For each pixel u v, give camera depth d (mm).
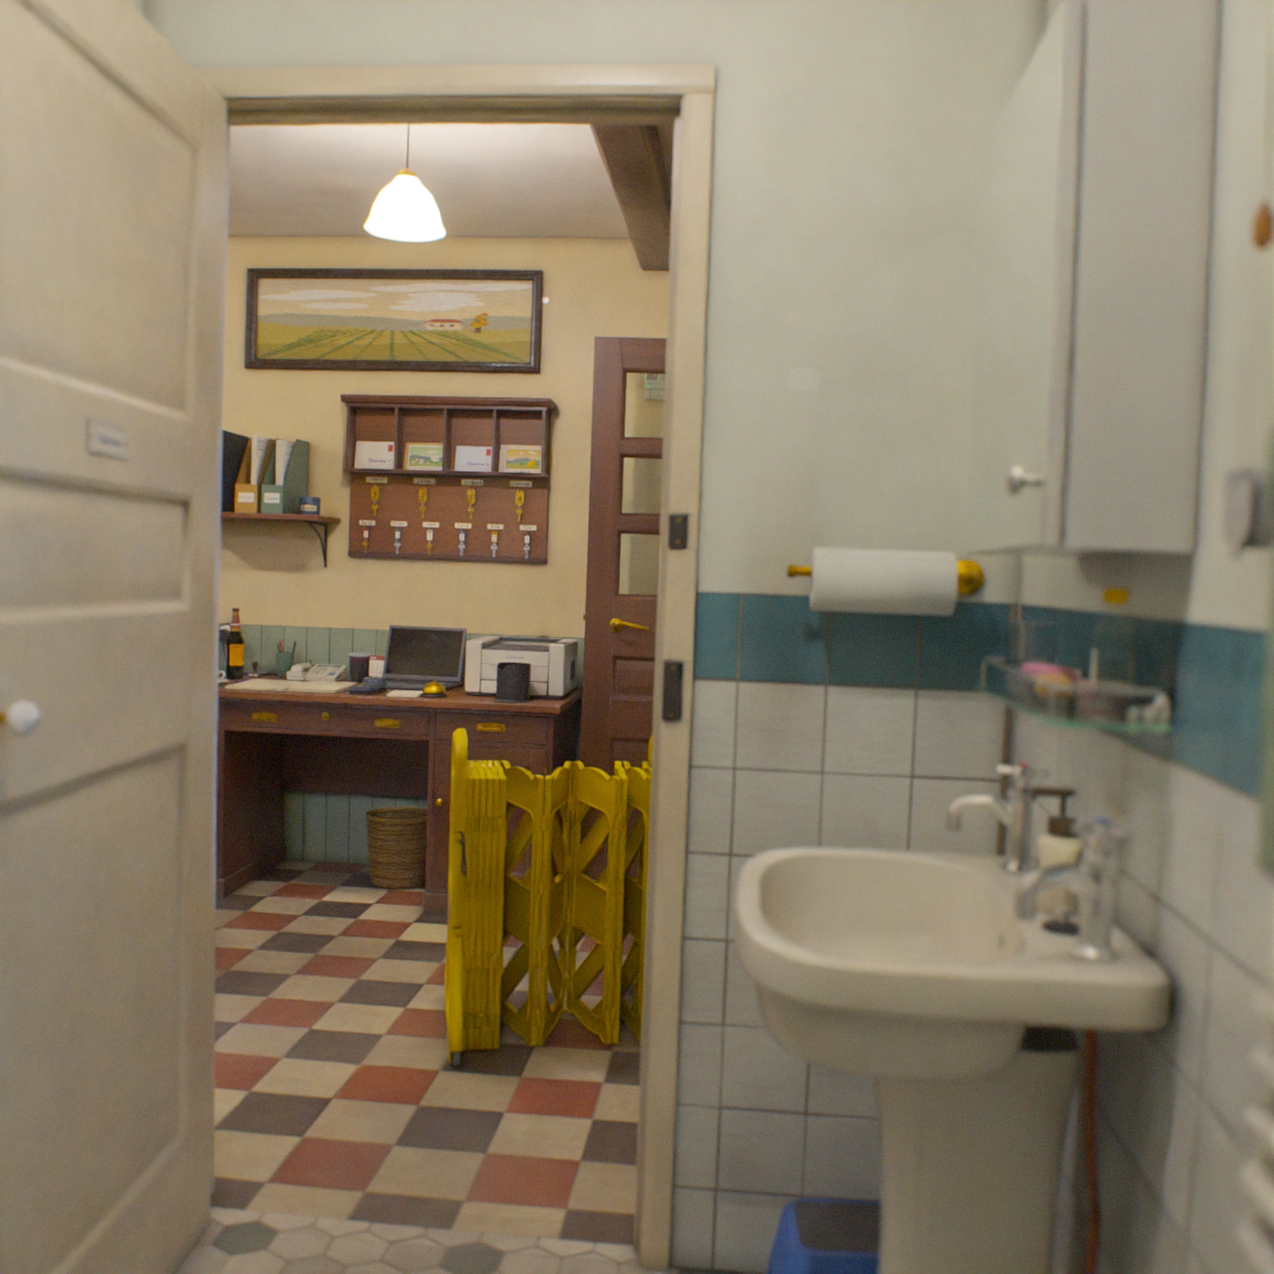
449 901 3214
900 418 2040
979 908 1617
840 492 2054
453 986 3034
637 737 4493
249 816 4619
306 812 4990
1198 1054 1162
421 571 4895
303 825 4996
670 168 3895
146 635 1879
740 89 2034
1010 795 1660
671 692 2072
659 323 4760
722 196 2046
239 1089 2811
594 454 4448
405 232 3516
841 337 2041
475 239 4805
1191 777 1218
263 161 3944
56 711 1610
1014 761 2027
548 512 4837
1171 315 1219
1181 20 1203
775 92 2029
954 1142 1420
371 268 4824
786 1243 1911
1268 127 1002
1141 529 1233
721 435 2067
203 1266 2089
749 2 2025
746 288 2051
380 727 4311
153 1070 1972
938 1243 1438
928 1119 1423
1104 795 1512
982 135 2003
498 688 4274
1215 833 1149
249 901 4371
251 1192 2349
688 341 2049
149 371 1868
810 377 2048
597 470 4450
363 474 4876
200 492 2069
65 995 1672
